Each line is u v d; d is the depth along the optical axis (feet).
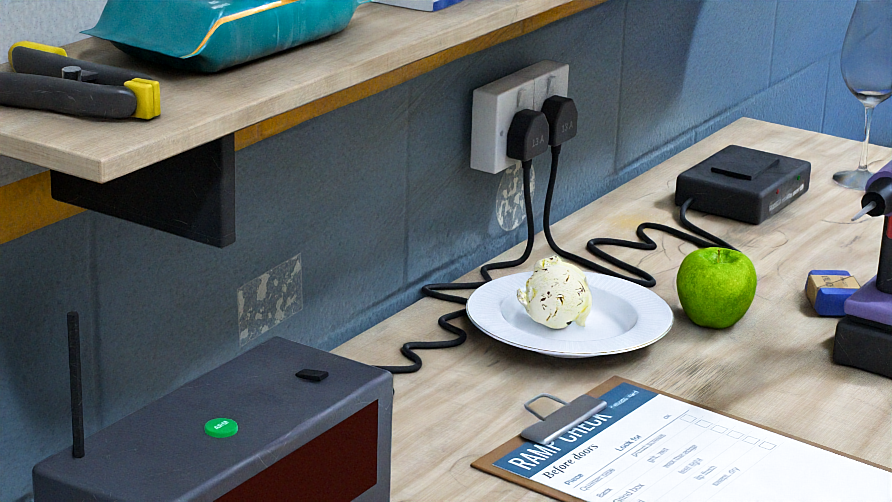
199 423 4.552
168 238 5.214
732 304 6.108
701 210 7.213
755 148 7.961
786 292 6.523
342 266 5.988
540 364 5.920
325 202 5.824
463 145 6.452
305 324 5.886
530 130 6.371
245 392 4.715
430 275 6.466
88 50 4.591
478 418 5.561
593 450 5.368
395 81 6.000
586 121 7.188
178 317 5.334
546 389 5.756
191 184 4.437
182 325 5.358
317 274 5.879
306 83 4.414
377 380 4.813
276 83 4.389
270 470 4.472
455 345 6.013
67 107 4.086
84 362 5.035
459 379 5.801
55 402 4.973
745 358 6.010
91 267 4.970
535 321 6.177
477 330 6.144
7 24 4.510
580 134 7.171
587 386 5.785
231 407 4.636
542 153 6.948
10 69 4.423
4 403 4.808
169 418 4.571
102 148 3.924
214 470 4.338
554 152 6.633
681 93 7.862
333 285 5.970
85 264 4.947
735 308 6.124
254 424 4.557
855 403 5.735
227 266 5.474
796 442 5.454
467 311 6.046
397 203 6.179
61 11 4.654
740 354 6.037
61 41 4.679
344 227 5.946
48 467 4.328
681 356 6.009
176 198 4.478
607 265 6.698
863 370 5.956
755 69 8.475
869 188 5.664
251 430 4.527
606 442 5.416
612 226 7.053
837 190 7.507
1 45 4.509
